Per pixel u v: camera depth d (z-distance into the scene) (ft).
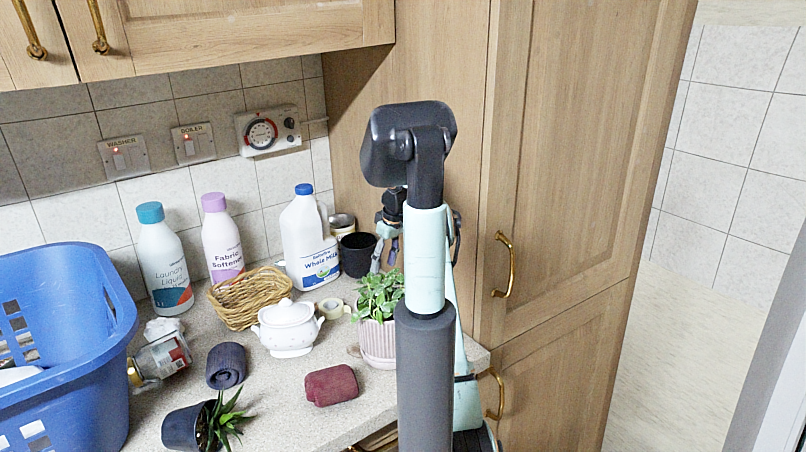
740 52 3.415
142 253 3.640
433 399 1.490
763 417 4.672
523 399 4.133
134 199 3.792
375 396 3.112
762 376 4.219
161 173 3.832
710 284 3.991
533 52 2.853
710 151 3.720
